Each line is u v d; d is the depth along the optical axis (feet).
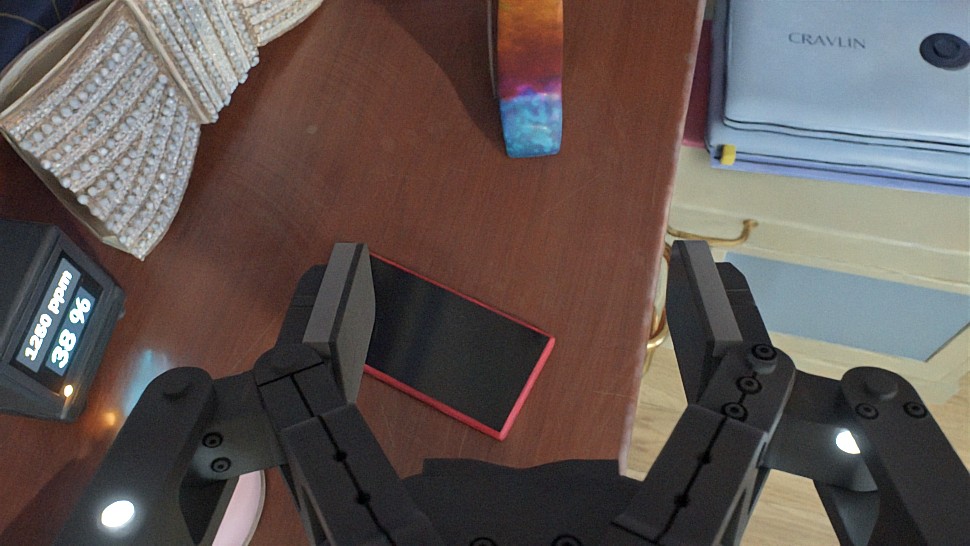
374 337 1.614
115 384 1.642
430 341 1.601
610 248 1.708
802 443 0.458
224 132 1.934
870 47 3.522
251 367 1.638
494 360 1.572
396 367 1.580
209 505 0.474
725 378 0.453
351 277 0.553
